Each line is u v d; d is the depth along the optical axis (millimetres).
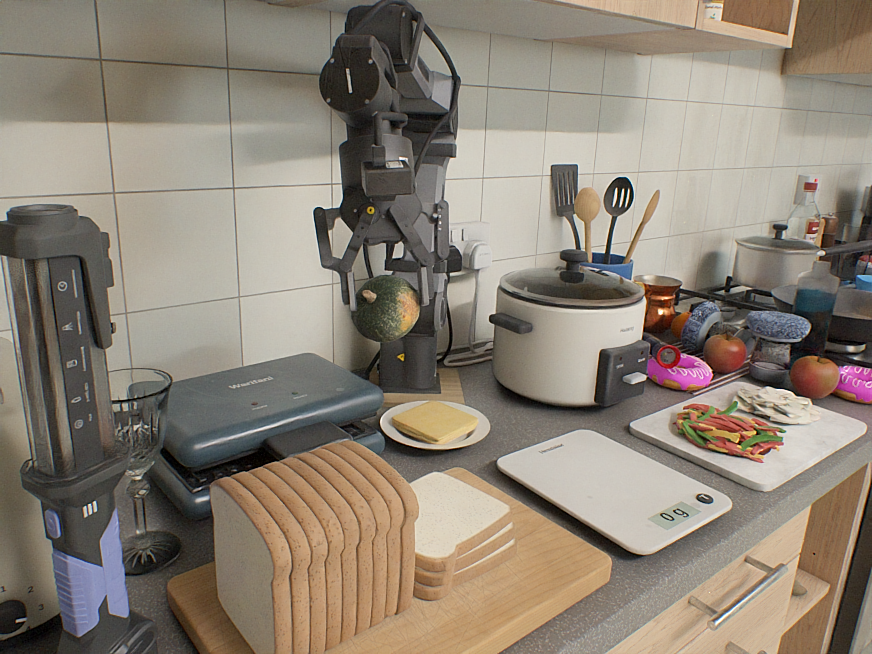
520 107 1202
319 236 669
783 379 1122
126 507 718
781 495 786
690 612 787
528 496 767
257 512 467
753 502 769
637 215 1500
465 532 593
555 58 1225
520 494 770
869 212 2014
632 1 871
